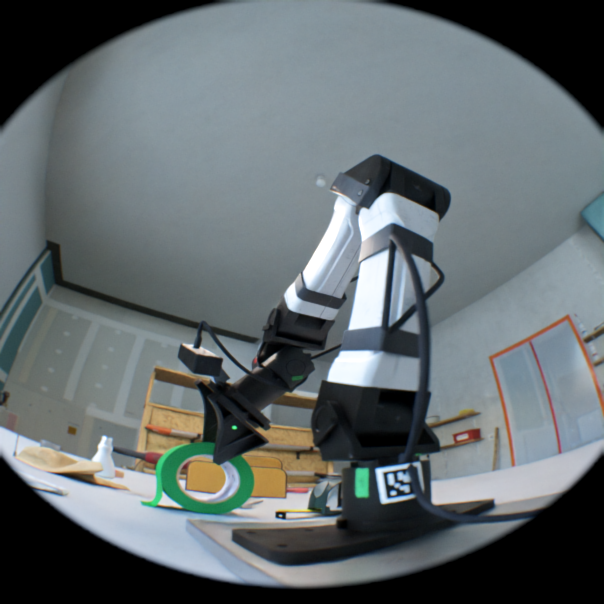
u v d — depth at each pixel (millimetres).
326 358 4595
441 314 3559
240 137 1800
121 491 307
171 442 1536
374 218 278
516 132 1559
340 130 1752
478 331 3128
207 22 1006
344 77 1407
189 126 1697
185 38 1095
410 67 1290
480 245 2572
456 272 2906
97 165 1873
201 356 313
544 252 2573
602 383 1574
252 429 337
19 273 2144
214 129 1734
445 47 1103
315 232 2537
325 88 1484
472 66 1187
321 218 2410
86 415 2459
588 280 2052
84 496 191
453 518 96
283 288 3174
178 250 2716
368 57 1262
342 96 1530
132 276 3033
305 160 1964
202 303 3427
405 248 186
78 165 1840
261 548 96
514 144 1652
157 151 1844
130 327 3428
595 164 1572
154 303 3454
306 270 421
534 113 1375
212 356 320
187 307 3504
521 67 1073
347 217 349
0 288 1827
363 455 166
